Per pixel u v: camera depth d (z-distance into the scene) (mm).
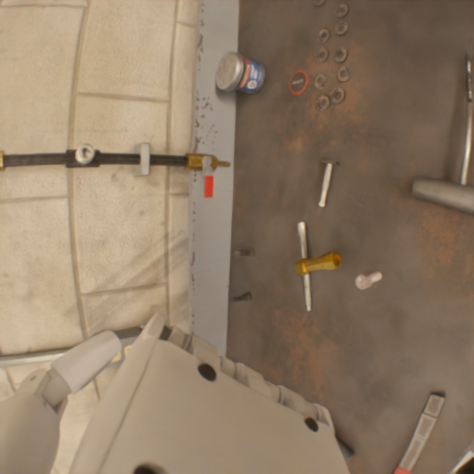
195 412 51
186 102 560
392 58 265
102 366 89
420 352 270
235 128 579
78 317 520
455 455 194
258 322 561
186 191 604
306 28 373
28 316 461
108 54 449
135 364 60
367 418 330
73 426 540
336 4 311
